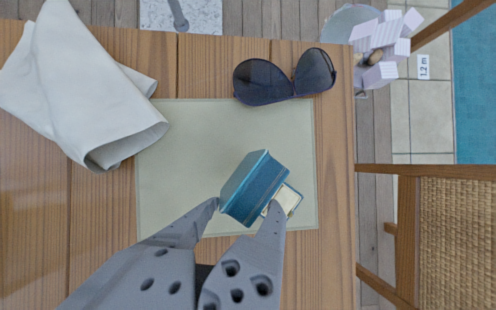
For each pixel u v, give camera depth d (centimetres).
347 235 18.5
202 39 17.4
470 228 27.3
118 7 88.1
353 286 18.5
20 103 13.3
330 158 18.5
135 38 16.7
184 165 16.7
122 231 16.3
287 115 17.8
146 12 83.1
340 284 18.3
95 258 16.0
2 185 15.4
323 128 18.5
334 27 55.7
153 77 16.8
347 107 18.8
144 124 13.3
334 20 55.8
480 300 26.0
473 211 27.0
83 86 12.0
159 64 16.9
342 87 18.8
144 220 16.2
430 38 77.8
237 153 17.2
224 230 16.9
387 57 52.3
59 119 11.3
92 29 16.4
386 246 100.2
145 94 15.8
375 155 100.6
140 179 16.3
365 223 99.2
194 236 8.2
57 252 15.7
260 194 9.0
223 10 93.4
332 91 18.6
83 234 16.0
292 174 17.7
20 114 13.2
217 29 86.3
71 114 11.2
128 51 16.6
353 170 18.7
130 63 16.6
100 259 16.1
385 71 49.4
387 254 100.2
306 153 17.9
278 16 96.3
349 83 18.9
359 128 99.9
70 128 11.2
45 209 15.7
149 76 16.8
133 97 13.3
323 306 18.1
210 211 10.2
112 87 13.0
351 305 18.4
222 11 93.5
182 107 16.8
